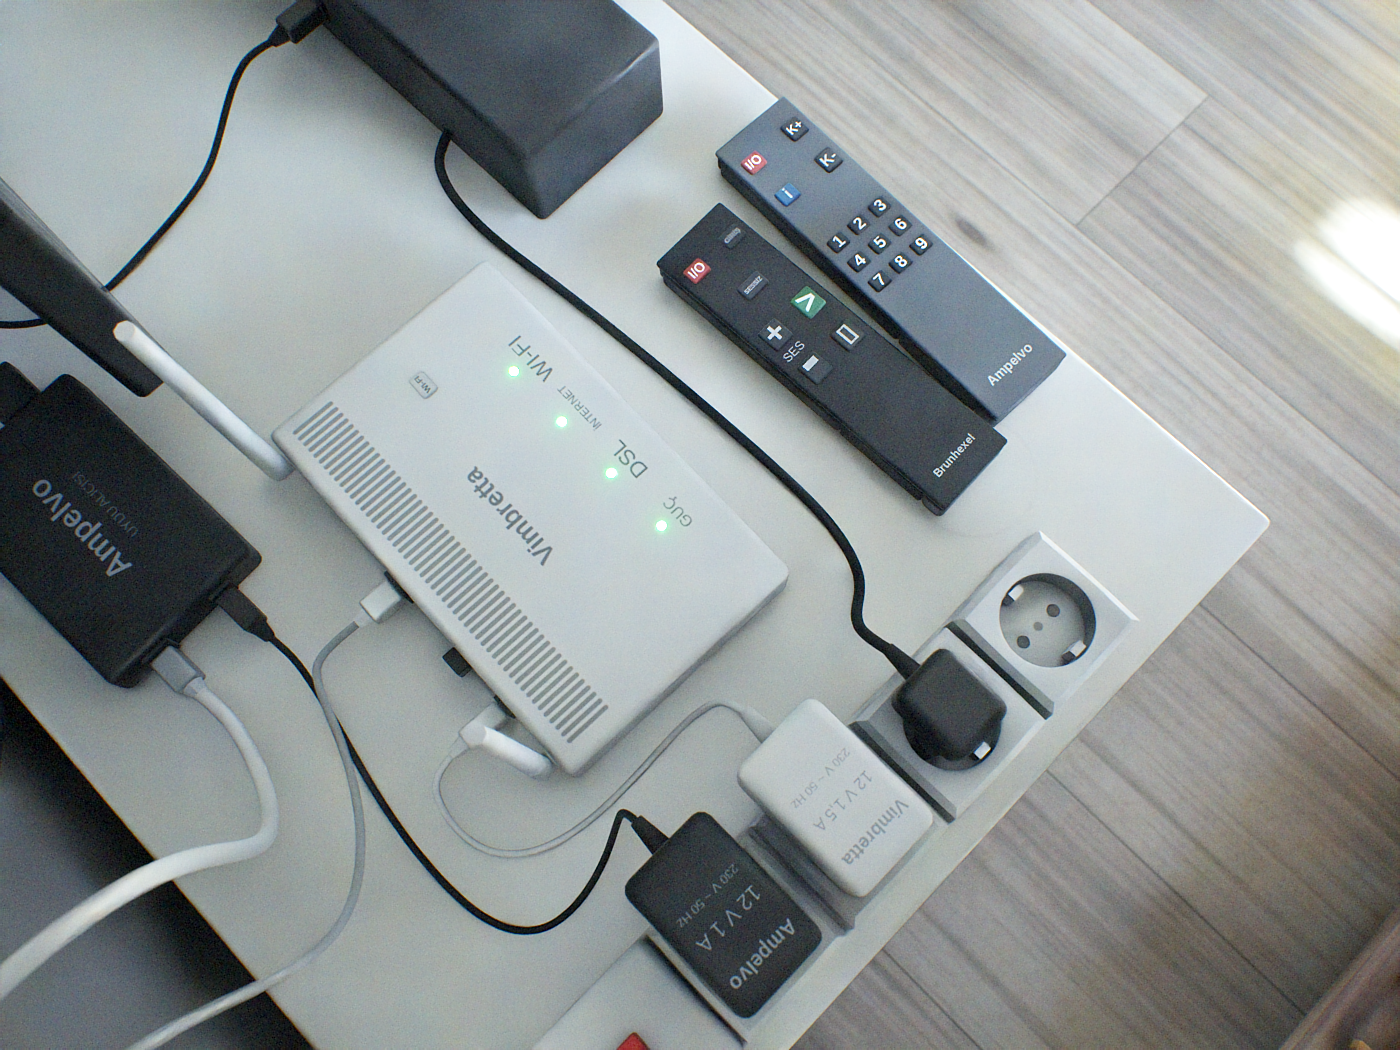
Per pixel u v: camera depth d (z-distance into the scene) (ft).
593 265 1.890
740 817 1.668
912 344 1.805
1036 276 3.530
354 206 1.922
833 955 1.620
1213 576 1.750
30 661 1.736
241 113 1.968
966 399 1.792
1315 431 3.397
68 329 1.481
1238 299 3.505
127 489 1.719
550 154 1.761
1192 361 3.456
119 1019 1.474
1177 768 3.158
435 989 1.614
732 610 1.637
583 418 1.712
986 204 3.594
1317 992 3.012
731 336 1.827
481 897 1.644
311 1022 1.605
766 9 3.779
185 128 1.962
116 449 1.735
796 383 1.777
